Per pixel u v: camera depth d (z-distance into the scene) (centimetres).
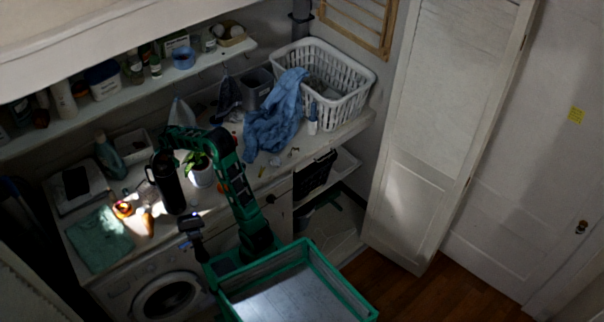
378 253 274.4
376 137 266.0
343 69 256.9
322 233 281.3
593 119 175.7
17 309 81.0
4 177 128.0
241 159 212.2
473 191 239.9
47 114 143.0
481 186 234.4
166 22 89.4
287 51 255.0
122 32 81.1
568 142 188.5
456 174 205.0
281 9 258.7
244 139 218.2
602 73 166.4
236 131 227.7
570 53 174.8
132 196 177.8
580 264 197.9
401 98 208.9
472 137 192.2
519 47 160.3
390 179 235.8
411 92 203.5
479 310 240.4
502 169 221.6
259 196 204.4
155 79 180.7
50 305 96.5
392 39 229.1
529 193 213.7
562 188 198.0
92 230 153.8
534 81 192.1
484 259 252.3
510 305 243.5
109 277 143.8
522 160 210.7
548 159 199.3
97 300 146.5
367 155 278.7
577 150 186.1
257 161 213.0
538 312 229.6
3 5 58.4
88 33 74.0
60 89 139.8
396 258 264.6
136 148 202.2
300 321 150.0
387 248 265.6
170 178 162.4
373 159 275.9
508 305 243.5
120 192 177.5
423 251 246.2
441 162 209.0
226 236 198.0
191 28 214.0
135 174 189.2
